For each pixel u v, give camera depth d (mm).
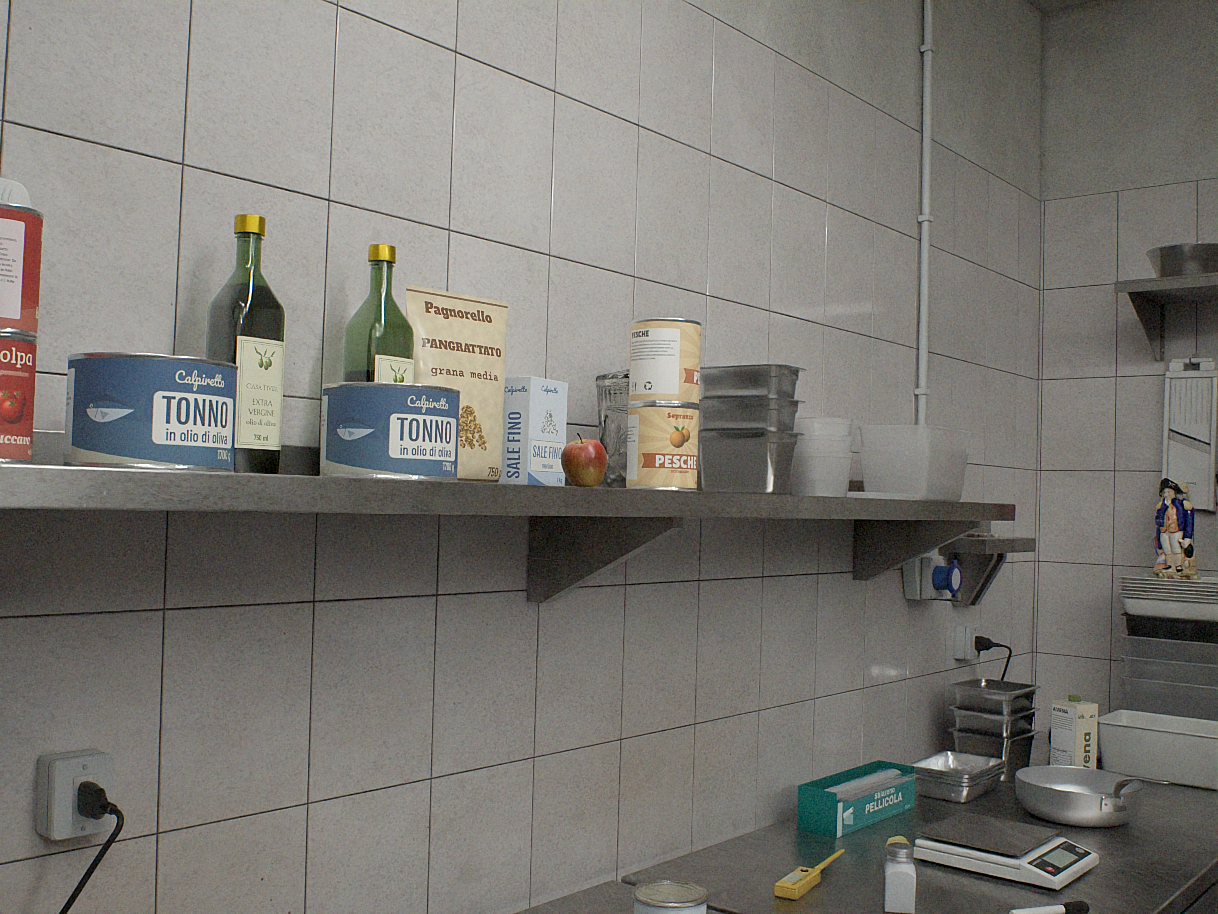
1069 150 3271
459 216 1665
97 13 1265
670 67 2030
